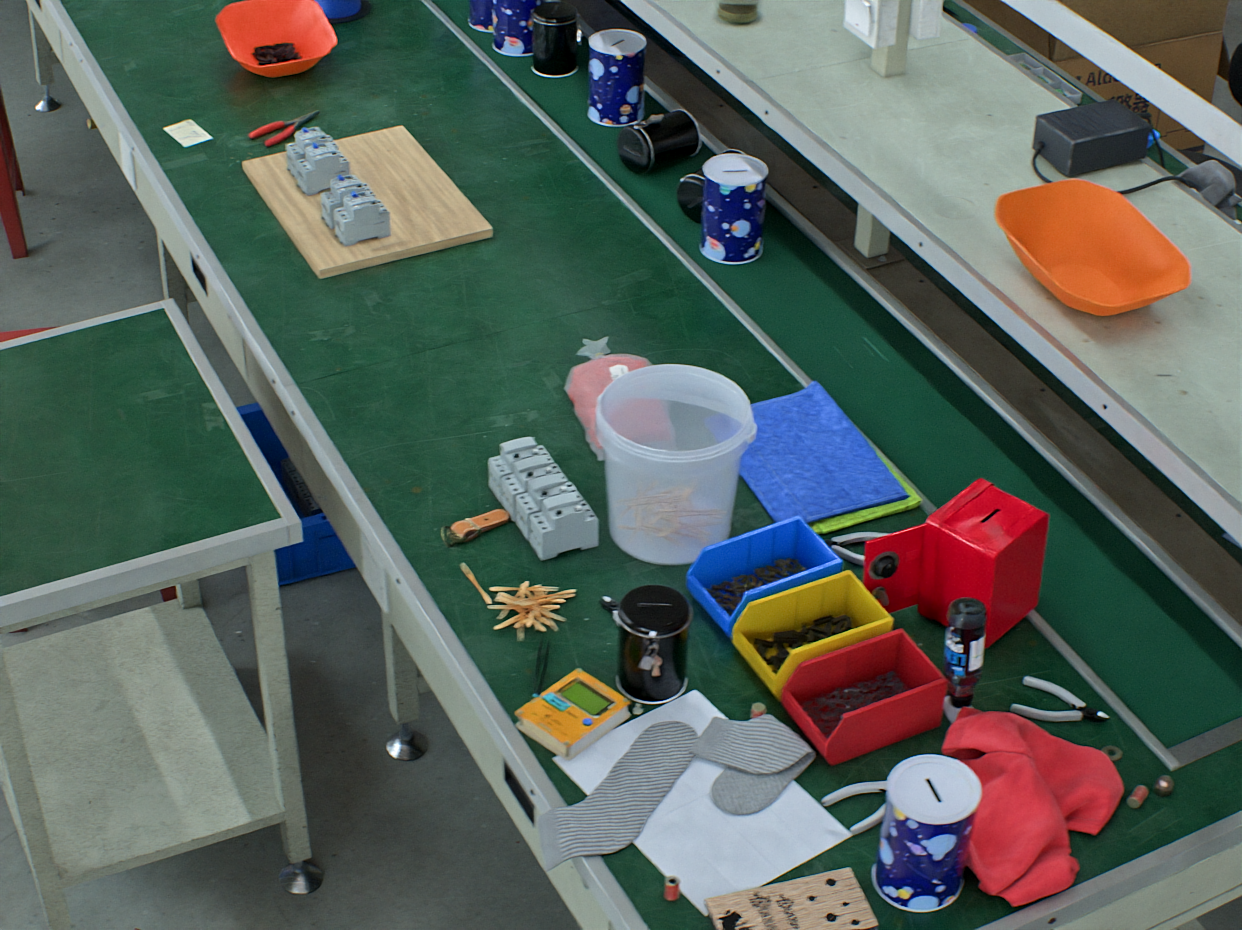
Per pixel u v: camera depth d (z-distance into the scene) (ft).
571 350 10.149
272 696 9.696
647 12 10.823
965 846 7.188
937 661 8.389
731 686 8.258
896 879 7.261
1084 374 8.086
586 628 8.523
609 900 7.343
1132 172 9.453
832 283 10.689
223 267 10.730
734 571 8.733
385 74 12.555
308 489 12.910
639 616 7.982
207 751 10.500
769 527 8.679
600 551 8.922
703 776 7.849
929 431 9.663
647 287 10.622
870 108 9.881
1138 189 9.277
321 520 12.223
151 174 11.565
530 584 8.740
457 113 12.141
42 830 9.505
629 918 7.271
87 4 13.450
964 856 7.232
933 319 10.364
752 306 10.496
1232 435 7.783
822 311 10.473
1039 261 8.715
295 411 9.743
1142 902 7.697
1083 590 8.756
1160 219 9.106
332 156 11.155
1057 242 8.782
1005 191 9.261
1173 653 8.434
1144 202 9.226
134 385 9.861
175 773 10.365
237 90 12.380
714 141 11.838
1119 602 8.694
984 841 7.528
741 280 10.693
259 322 10.313
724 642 8.467
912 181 9.308
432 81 12.480
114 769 10.370
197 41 12.949
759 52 10.351
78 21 13.230
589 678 8.167
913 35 10.038
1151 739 7.995
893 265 10.772
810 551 8.725
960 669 7.872
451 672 8.435
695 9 10.758
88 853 9.896
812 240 11.035
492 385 9.900
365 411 9.715
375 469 9.358
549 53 12.447
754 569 8.789
